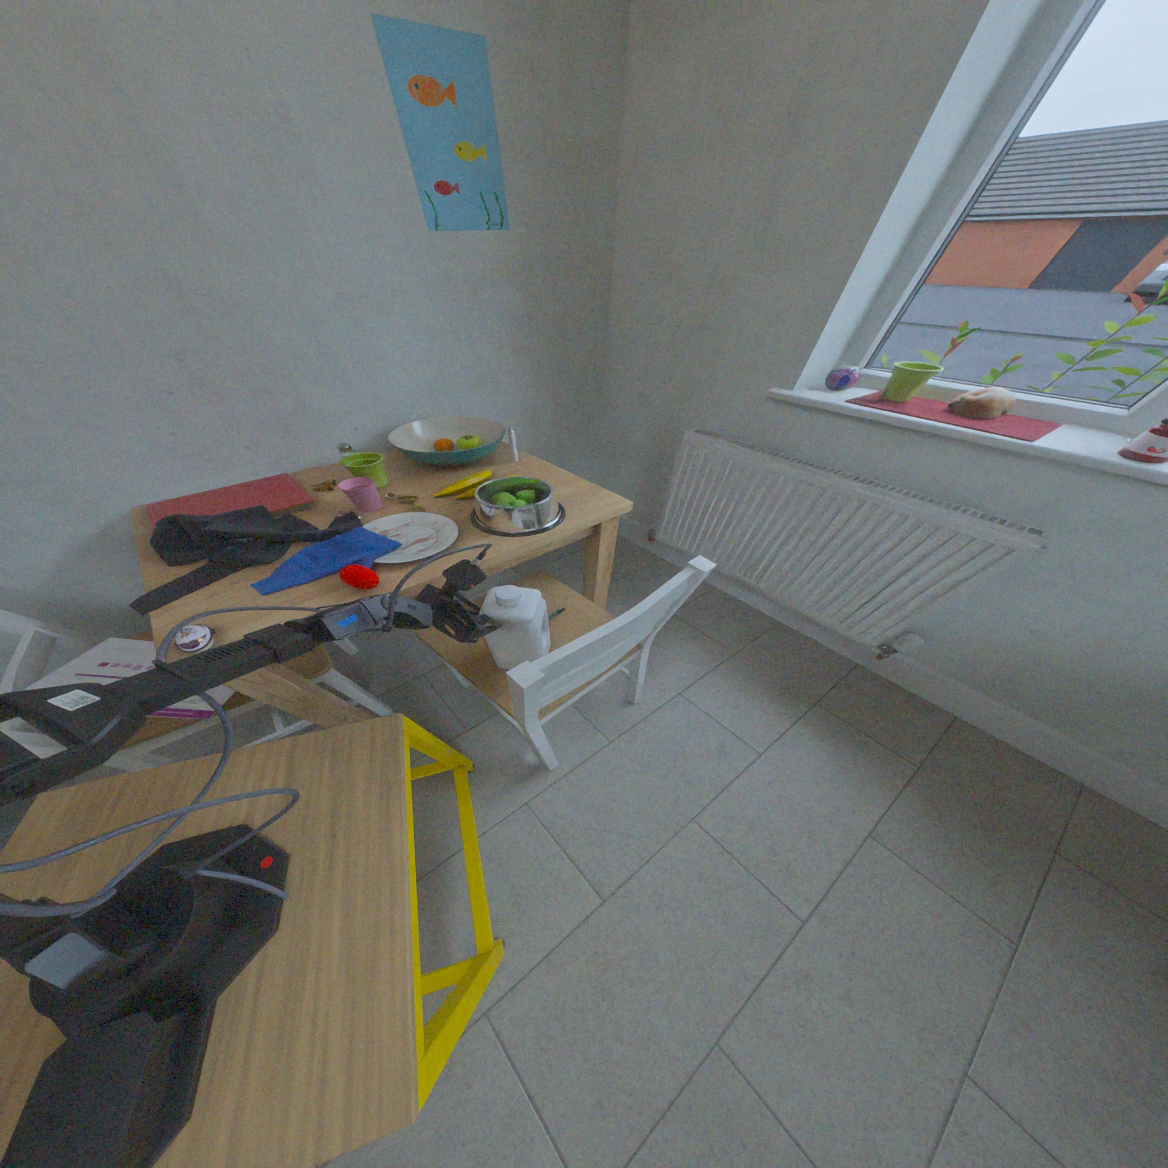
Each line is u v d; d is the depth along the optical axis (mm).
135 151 586
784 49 668
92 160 572
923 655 1165
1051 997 745
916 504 875
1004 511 829
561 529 809
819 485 1004
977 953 792
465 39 686
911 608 1032
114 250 637
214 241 688
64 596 944
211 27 551
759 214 823
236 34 565
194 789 532
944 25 553
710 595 1607
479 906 756
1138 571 740
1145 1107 650
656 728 1161
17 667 705
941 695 1187
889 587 1034
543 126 828
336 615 399
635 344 1231
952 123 640
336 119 669
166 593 653
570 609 989
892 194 679
